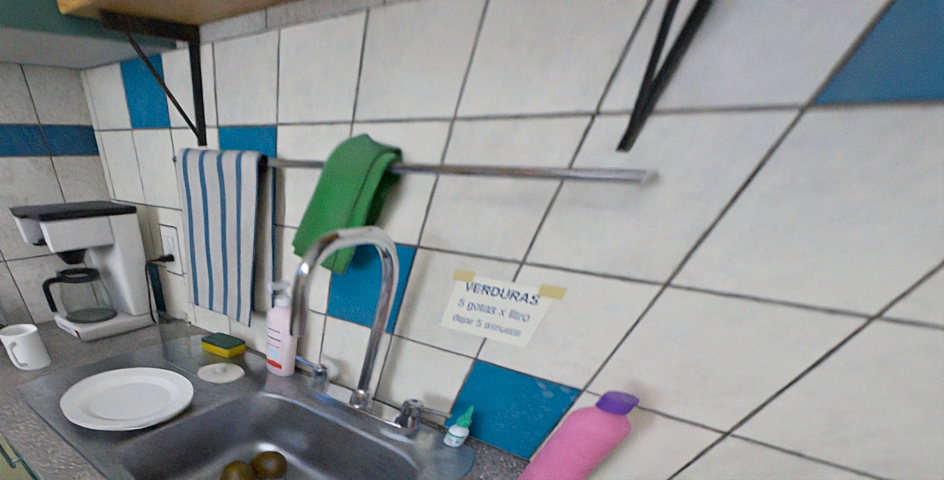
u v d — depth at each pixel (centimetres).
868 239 32.3
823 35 29.1
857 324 34.9
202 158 68.0
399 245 59.0
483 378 61.0
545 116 41.4
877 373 35.6
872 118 29.5
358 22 47.8
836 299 34.9
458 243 53.3
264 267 75.8
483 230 50.5
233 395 78.9
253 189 64.4
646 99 35.2
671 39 33.6
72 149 93.9
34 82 83.3
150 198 93.3
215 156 66.1
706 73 33.3
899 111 28.7
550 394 55.5
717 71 32.9
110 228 88.3
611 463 54.9
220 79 64.4
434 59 44.9
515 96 42.0
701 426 46.3
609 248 43.3
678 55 33.1
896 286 32.6
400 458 65.3
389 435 68.0
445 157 49.1
